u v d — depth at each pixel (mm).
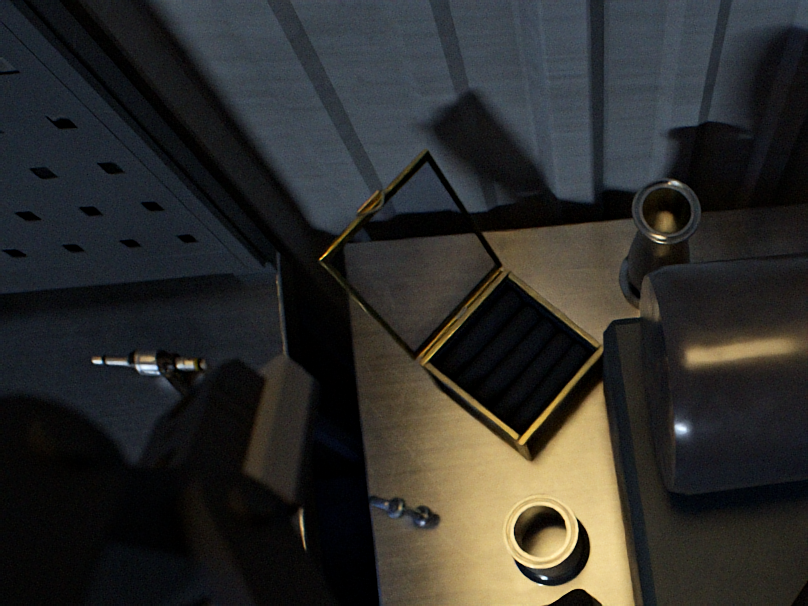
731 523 436
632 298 579
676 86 487
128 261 500
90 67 352
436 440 554
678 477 351
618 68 472
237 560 74
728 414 323
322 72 437
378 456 548
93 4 357
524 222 631
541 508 470
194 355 543
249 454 94
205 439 88
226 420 94
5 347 530
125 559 71
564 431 565
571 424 566
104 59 364
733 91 509
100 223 456
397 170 537
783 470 357
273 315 553
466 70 454
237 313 551
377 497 513
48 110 364
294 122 469
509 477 556
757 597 432
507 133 516
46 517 58
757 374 319
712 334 316
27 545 55
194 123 444
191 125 442
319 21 403
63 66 340
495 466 556
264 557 78
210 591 74
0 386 527
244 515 78
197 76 427
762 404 324
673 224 538
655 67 476
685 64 469
